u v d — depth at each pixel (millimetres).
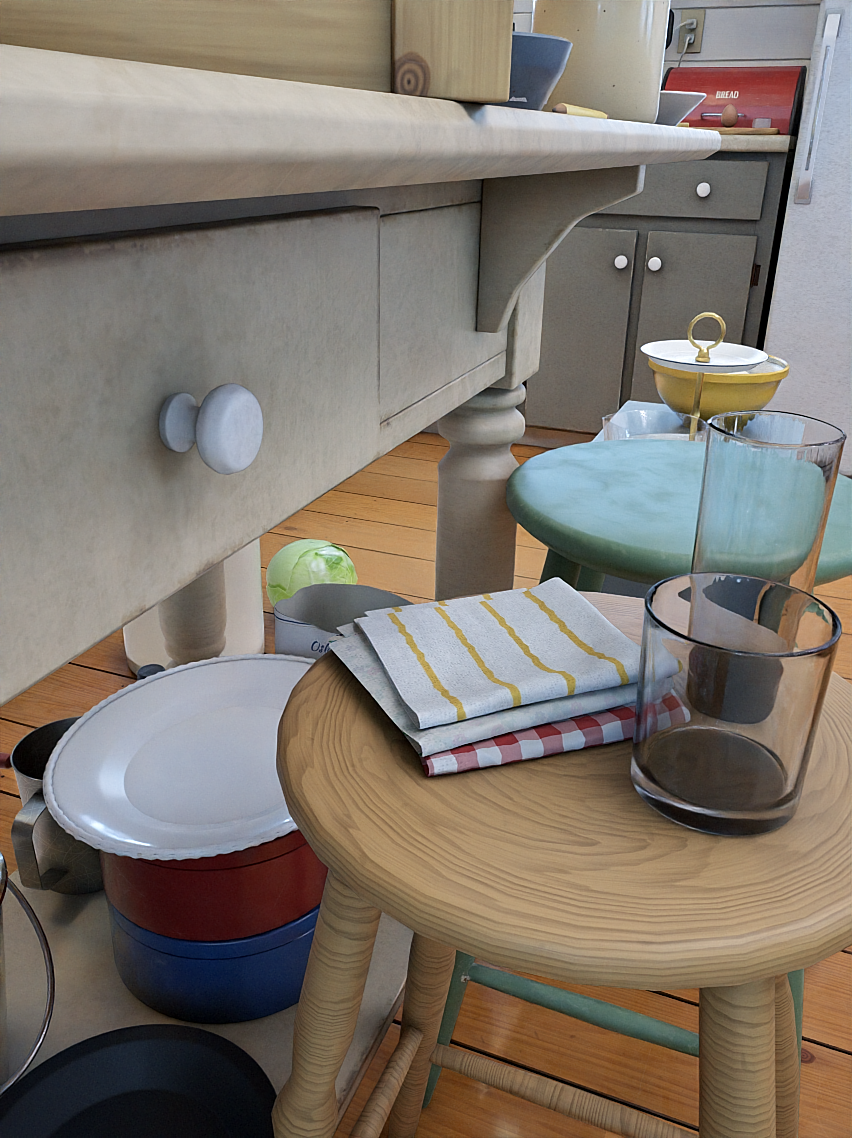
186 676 951
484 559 948
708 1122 428
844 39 2272
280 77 275
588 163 450
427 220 641
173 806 798
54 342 318
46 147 135
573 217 710
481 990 1119
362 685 526
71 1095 737
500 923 370
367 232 518
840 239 2418
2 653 319
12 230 319
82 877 958
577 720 482
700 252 2662
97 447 346
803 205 2421
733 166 2559
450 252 689
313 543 1899
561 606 571
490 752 457
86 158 143
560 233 718
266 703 941
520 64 400
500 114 312
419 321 656
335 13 271
